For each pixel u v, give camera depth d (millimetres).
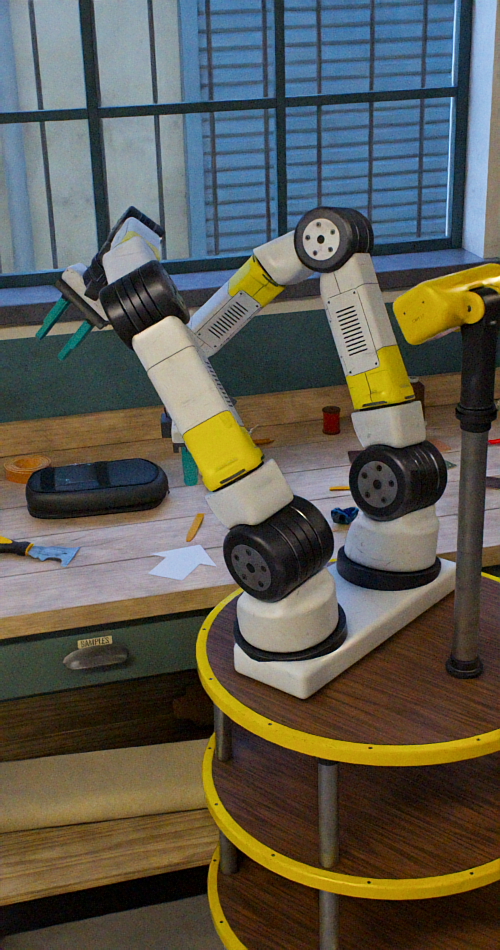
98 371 2769
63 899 2712
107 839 2521
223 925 2013
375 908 2037
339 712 1750
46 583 2213
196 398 1742
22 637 2165
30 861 2468
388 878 1768
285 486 1764
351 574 1995
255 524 1731
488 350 1631
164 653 2249
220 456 1739
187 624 2238
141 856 2471
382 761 1671
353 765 2008
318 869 1789
